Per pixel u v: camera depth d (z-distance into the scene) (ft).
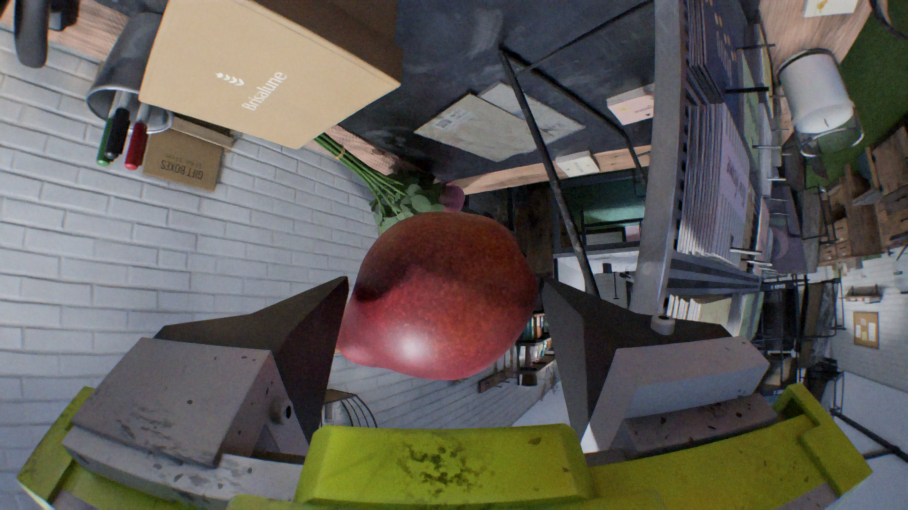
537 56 1.097
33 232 1.757
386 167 2.062
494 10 0.895
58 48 1.791
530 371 10.956
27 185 1.697
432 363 0.364
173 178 2.934
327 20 0.542
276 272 4.097
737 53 0.555
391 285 0.355
